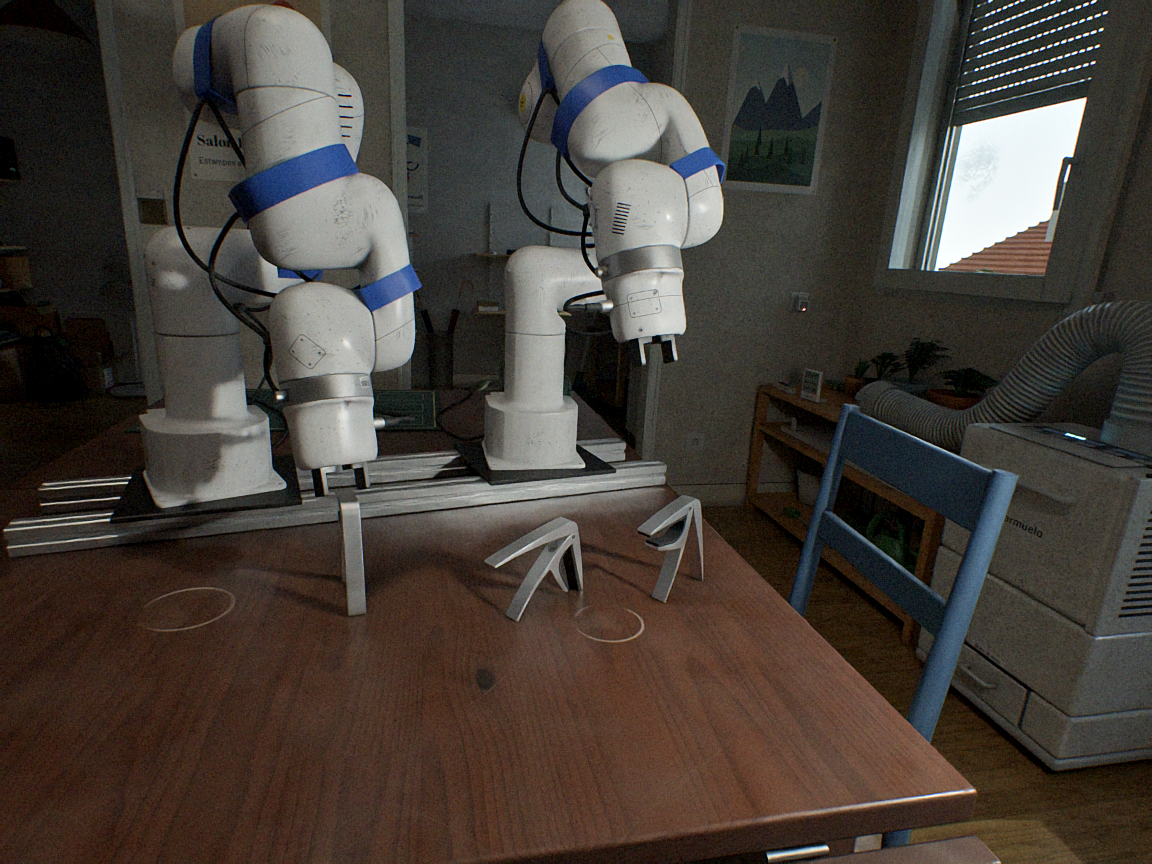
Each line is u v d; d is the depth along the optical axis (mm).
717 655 557
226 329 723
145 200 2224
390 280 590
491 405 904
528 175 4916
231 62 536
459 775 417
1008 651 1543
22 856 350
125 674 496
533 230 5032
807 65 2550
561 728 462
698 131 628
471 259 4998
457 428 1211
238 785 401
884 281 2593
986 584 1602
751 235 2692
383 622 580
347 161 572
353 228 567
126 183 2203
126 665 506
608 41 658
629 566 708
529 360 872
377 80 2273
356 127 684
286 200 542
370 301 588
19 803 382
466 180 4839
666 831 385
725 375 2840
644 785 417
